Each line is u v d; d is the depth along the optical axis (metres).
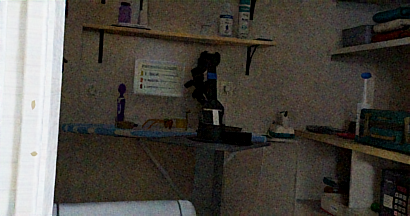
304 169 3.226
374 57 3.317
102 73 2.983
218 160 2.322
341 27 3.280
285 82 3.220
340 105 3.303
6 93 0.506
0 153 0.508
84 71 2.962
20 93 0.509
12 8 0.504
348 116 3.318
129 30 2.787
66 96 2.948
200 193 2.317
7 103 0.507
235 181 3.180
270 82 3.199
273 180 3.231
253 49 3.167
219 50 3.122
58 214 1.047
